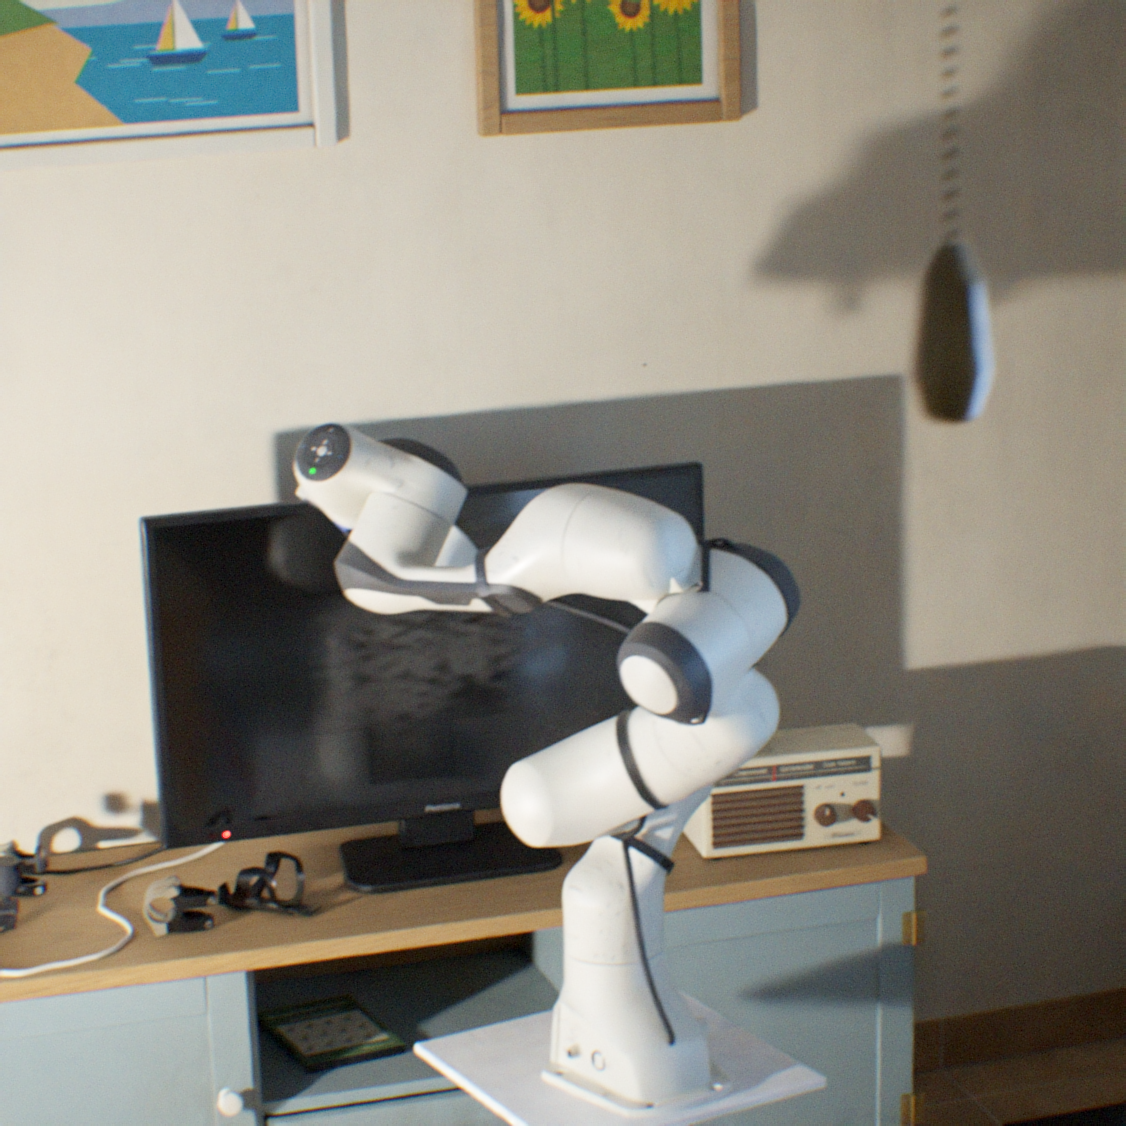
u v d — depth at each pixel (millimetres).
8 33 3676
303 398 3915
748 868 3830
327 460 3199
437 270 3929
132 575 3902
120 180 3773
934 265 759
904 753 4310
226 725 3753
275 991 4034
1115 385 4272
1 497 3824
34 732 3911
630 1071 3256
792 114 4026
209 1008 3612
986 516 4259
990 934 4427
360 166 3864
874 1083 3929
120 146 3741
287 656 3755
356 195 3871
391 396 3951
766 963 3836
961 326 758
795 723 4245
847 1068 3910
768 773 3841
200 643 3717
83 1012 3564
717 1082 3300
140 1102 3620
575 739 3234
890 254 4118
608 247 3992
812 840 3878
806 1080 3319
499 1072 3364
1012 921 4433
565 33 3893
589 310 4005
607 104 3934
